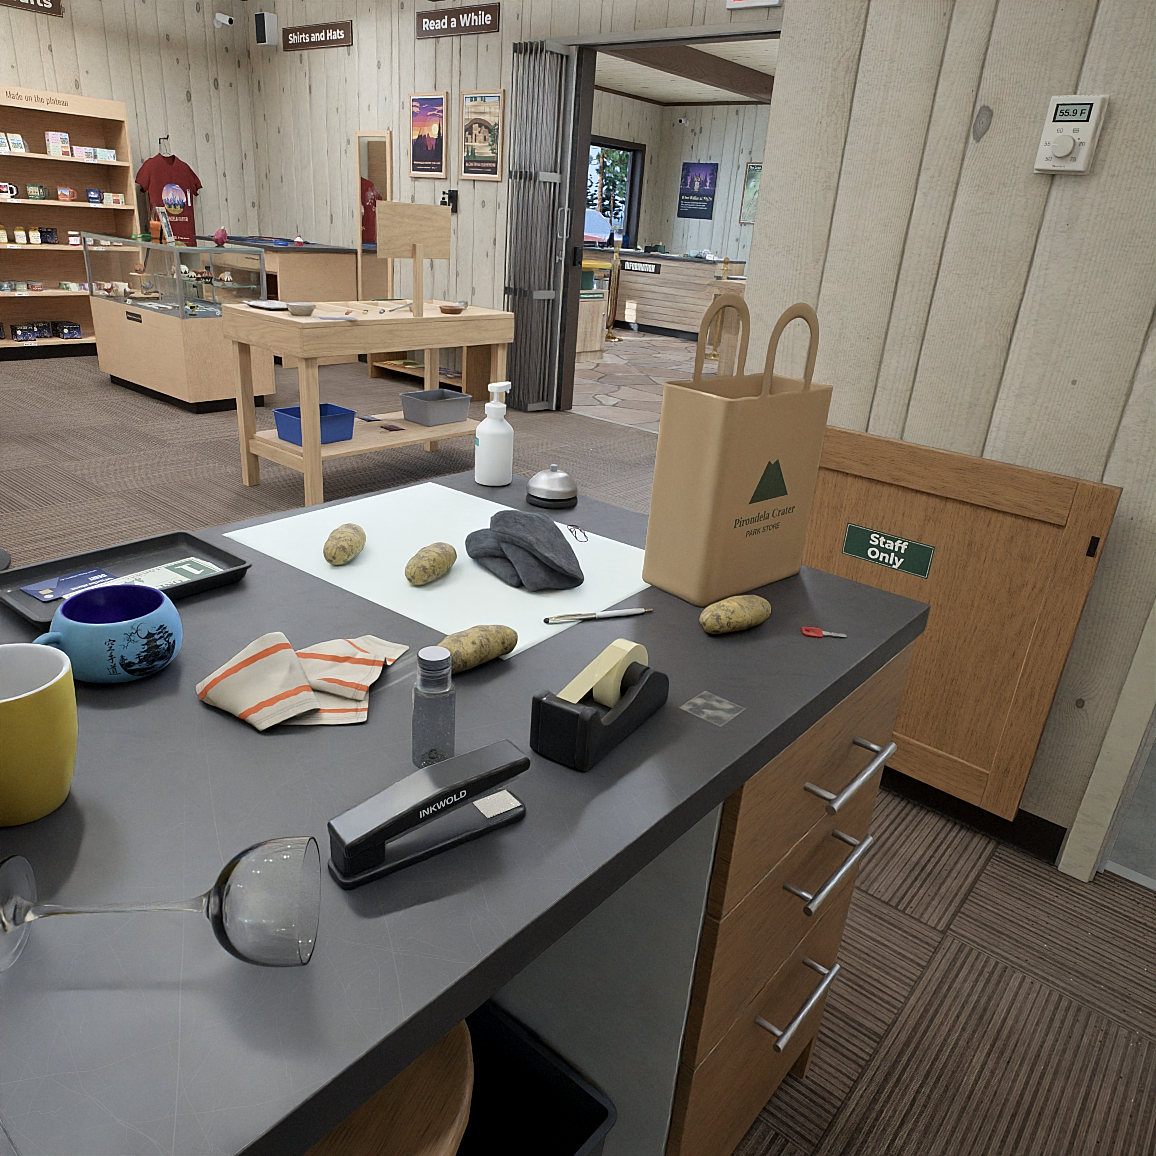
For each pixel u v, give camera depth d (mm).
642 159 11511
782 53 1859
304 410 3561
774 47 7587
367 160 6651
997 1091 1397
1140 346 1583
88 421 4890
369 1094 478
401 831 581
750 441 990
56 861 578
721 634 974
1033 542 1717
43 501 3629
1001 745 1851
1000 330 1724
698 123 11291
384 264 6828
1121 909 1809
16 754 575
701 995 893
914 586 1899
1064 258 1623
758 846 868
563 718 703
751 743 771
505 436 1410
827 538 2007
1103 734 1791
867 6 1731
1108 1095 1404
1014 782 1853
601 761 729
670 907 885
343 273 6973
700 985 890
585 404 6342
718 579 1042
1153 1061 1470
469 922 554
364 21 6317
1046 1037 1500
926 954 1656
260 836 614
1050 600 1715
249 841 609
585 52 5231
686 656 918
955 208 1720
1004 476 1713
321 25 6598
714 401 957
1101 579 1721
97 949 514
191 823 622
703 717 806
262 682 752
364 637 891
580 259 5706
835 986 1570
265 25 6874
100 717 737
